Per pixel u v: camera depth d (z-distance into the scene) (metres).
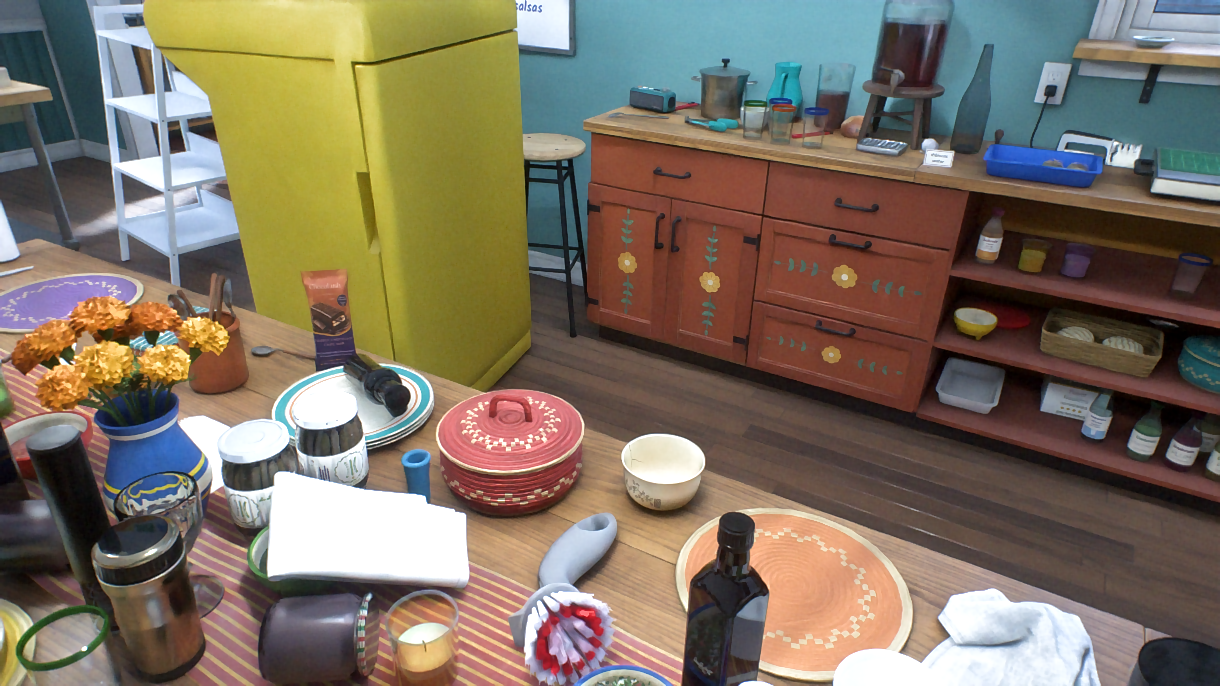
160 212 3.901
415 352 2.361
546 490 1.128
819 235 2.552
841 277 2.579
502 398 1.154
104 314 0.967
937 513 2.334
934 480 2.471
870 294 2.553
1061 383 2.586
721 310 2.854
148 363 0.953
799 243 2.606
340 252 2.278
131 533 0.842
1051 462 2.534
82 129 5.338
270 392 1.428
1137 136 2.440
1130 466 2.391
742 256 2.718
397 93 2.080
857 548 1.094
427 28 2.160
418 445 1.294
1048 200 2.174
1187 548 2.234
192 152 3.891
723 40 2.951
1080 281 2.330
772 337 2.793
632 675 0.843
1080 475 2.506
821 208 2.514
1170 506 2.391
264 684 0.891
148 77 5.122
